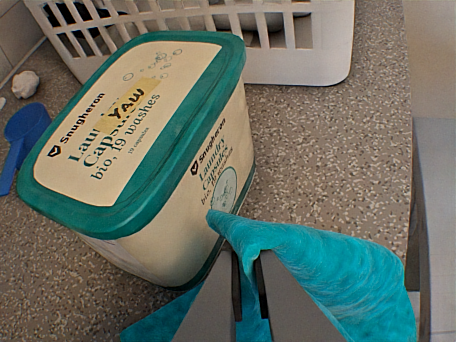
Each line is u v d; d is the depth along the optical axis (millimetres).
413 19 844
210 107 212
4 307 283
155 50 268
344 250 152
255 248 122
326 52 340
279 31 457
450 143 435
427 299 332
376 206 284
